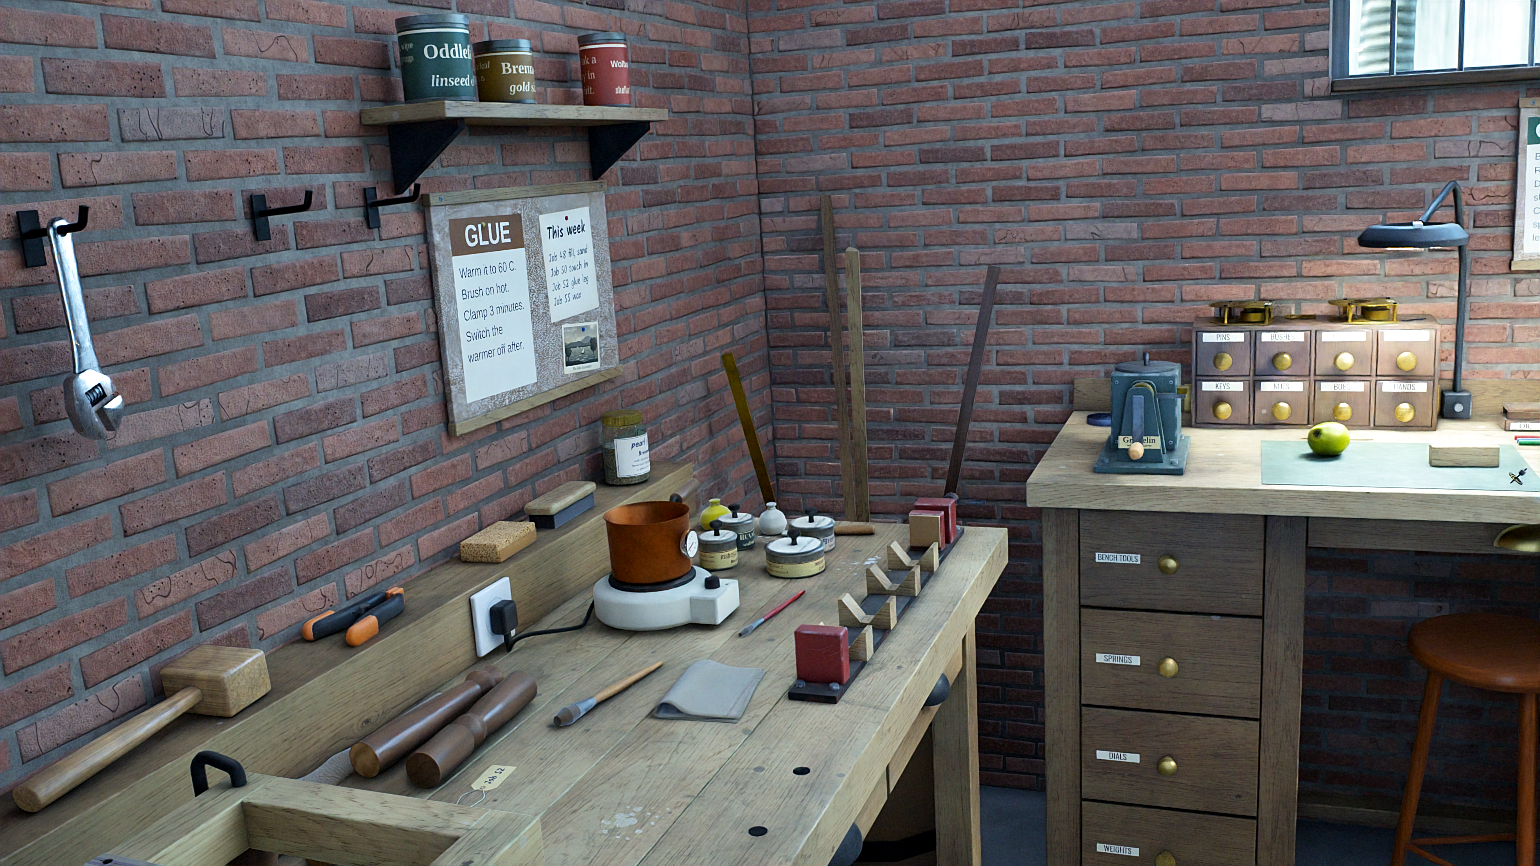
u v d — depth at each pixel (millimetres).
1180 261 2577
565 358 2046
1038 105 2607
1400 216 2411
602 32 2178
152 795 1162
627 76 2031
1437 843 2294
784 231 2866
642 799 1265
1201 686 2163
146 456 1288
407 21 1568
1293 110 2437
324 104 1531
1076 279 2658
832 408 2917
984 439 2805
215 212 1369
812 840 1187
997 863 2660
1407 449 2193
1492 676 2025
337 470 1565
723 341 2694
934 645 1630
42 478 1177
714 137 2635
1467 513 1915
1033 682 2894
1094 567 2184
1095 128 2578
